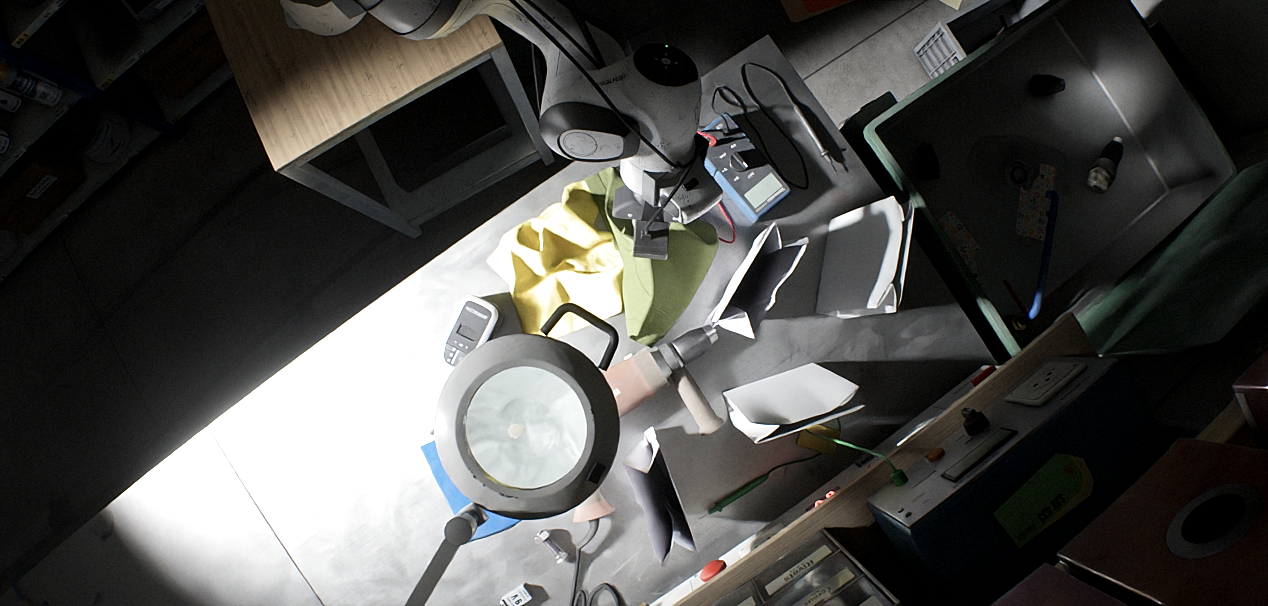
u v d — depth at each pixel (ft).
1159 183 4.642
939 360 3.910
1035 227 4.621
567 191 3.903
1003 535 2.314
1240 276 2.599
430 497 3.881
